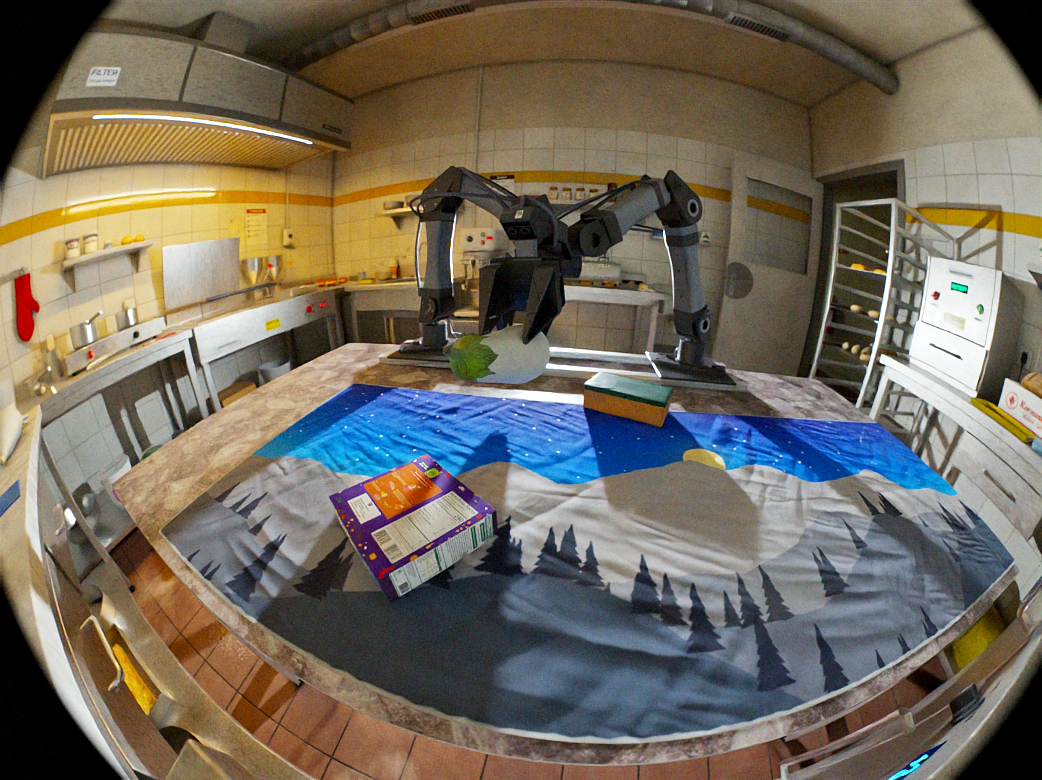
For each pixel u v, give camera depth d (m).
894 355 1.110
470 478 0.392
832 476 0.367
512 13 1.215
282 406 0.532
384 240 2.650
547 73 1.909
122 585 0.317
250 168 1.486
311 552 0.250
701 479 0.393
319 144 1.446
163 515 0.212
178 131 0.581
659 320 2.597
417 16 0.959
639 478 0.400
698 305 0.657
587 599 0.239
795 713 0.103
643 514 0.338
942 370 0.621
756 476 0.390
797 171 1.861
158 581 0.548
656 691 0.155
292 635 0.163
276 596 0.191
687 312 0.669
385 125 2.210
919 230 0.867
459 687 0.159
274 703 0.416
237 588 0.180
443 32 1.364
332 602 0.205
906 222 0.960
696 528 0.312
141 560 0.568
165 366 1.156
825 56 0.715
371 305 2.210
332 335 2.178
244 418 0.471
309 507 0.307
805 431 0.501
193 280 1.242
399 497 0.298
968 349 0.474
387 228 2.603
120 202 0.542
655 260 2.419
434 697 0.149
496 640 0.200
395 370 0.738
